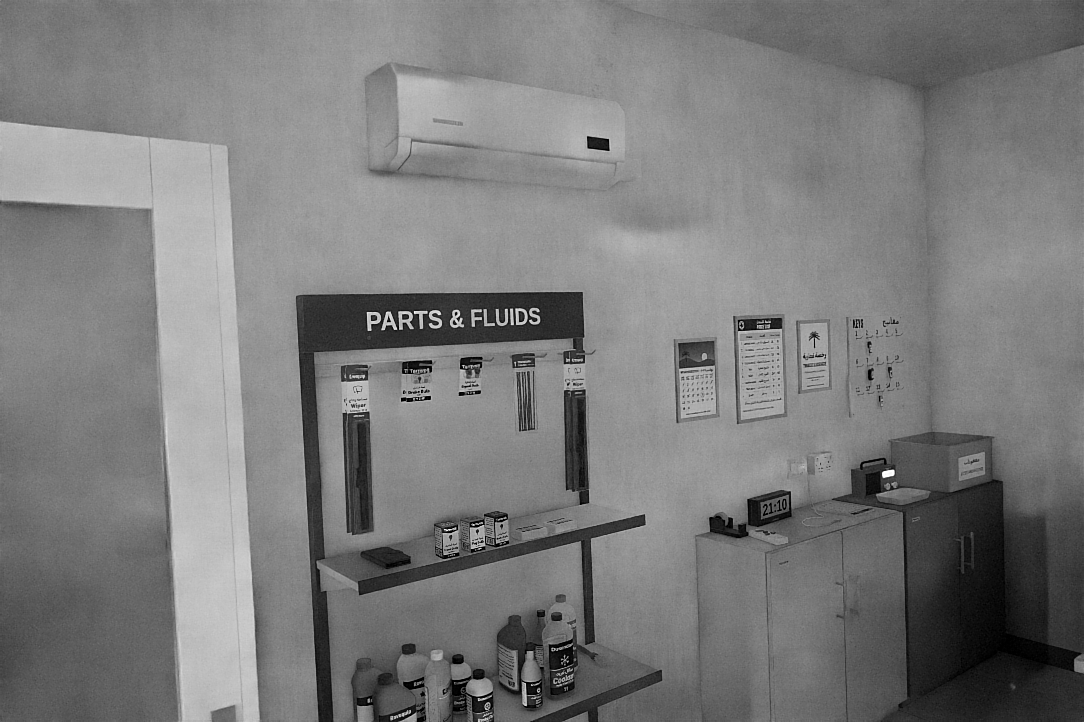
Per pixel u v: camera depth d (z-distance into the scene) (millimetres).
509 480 2673
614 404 2990
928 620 3605
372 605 2387
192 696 1417
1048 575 3905
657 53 3108
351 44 2372
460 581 2565
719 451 3333
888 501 3631
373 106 2354
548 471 2768
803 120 3651
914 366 4223
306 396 2246
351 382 2218
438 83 2308
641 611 3078
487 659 2627
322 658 2278
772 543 3067
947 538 3699
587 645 2841
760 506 3326
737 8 3059
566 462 2723
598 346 2942
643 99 3066
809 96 3676
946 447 3788
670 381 3162
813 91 3693
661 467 3136
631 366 3039
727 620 3122
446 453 2531
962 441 4124
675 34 3165
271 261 2238
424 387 2365
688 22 3181
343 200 2361
